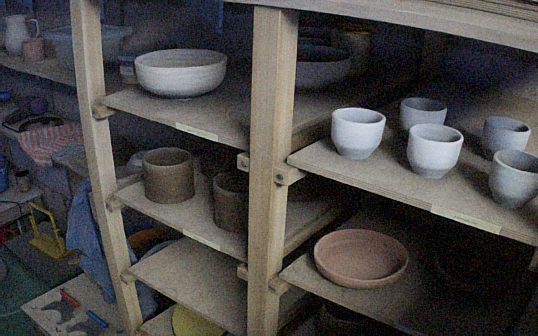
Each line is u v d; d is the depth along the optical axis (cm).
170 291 89.5
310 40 91.2
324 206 83.7
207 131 64.0
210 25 128.3
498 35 35.7
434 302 61.2
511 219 45.6
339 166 55.6
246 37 122.9
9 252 218.3
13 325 183.6
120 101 74.3
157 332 103.2
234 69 92.3
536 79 84.8
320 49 84.8
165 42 141.1
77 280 176.6
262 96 53.9
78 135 172.4
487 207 47.8
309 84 75.7
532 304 43.6
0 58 165.2
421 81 95.3
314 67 73.7
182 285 91.3
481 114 74.5
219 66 71.8
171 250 101.5
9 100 216.3
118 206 86.0
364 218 80.5
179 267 96.4
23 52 156.9
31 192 236.0
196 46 134.6
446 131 54.4
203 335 101.4
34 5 179.3
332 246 72.0
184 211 80.9
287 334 102.7
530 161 48.4
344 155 57.7
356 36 83.8
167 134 157.7
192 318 106.2
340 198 86.7
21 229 288.5
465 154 59.8
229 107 72.5
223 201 73.8
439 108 62.6
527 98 87.5
